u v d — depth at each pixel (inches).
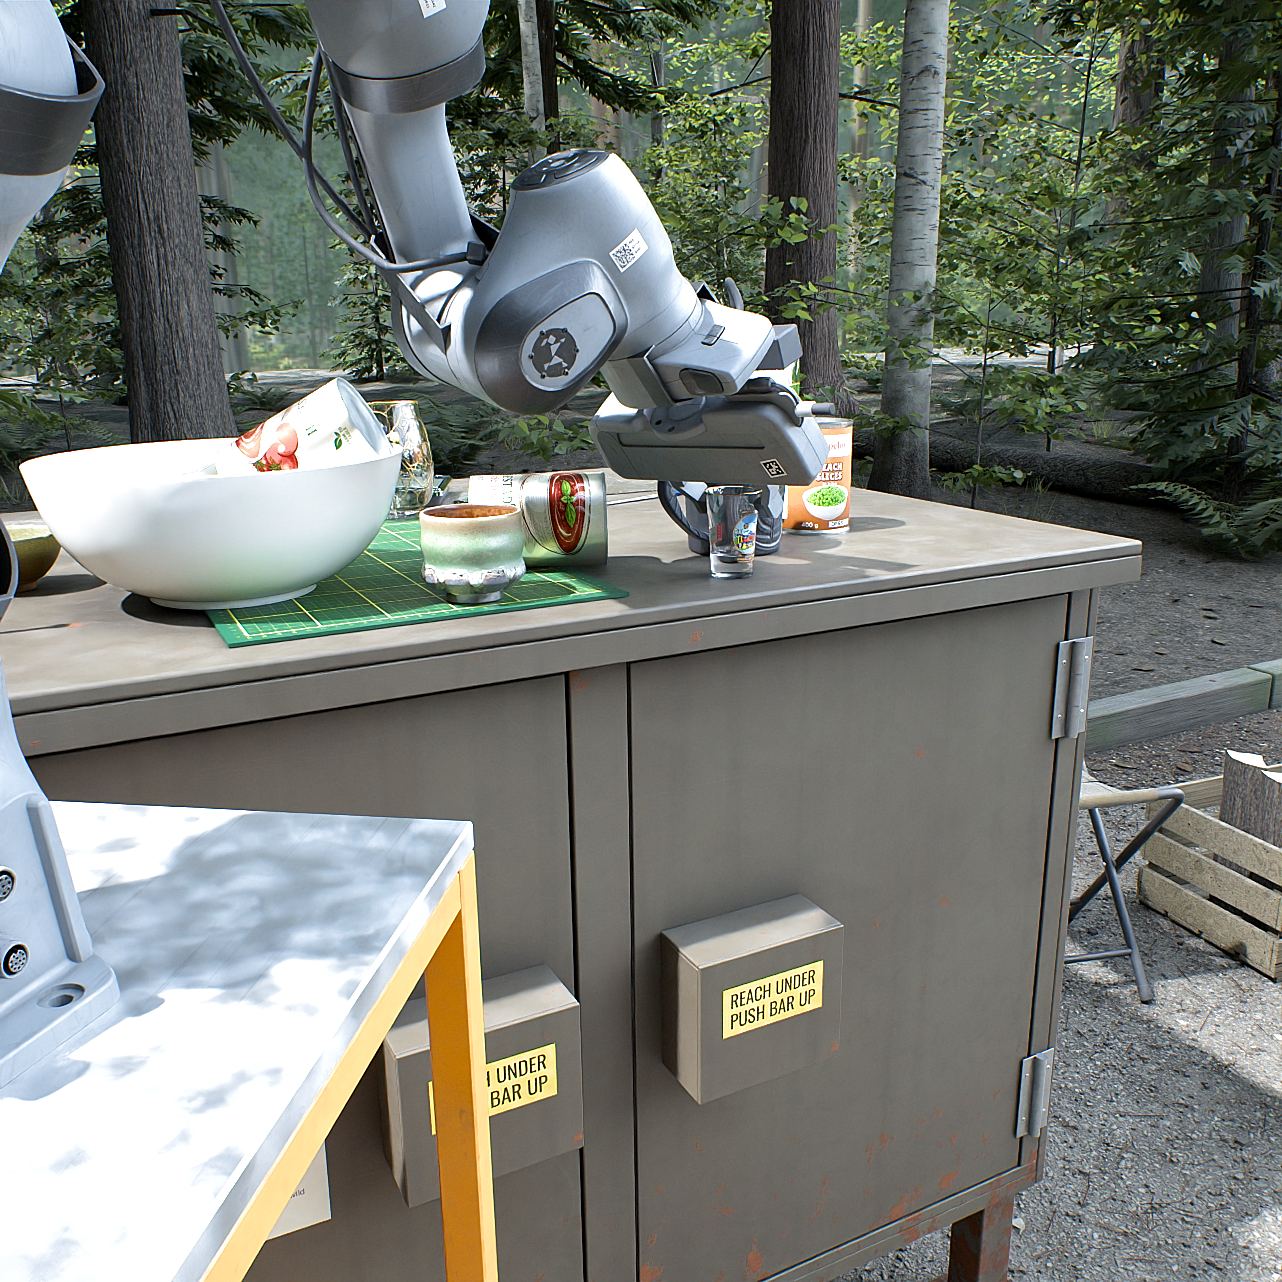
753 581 37.55
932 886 44.62
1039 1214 60.96
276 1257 35.15
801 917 39.79
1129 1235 59.30
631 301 31.18
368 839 23.57
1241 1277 56.71
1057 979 49.43
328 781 32.44
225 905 20.94
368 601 34.95
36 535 38.95
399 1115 33.14
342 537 33.66
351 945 19.53
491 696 34.16
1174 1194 62.19
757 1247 44.77
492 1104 34.29
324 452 35.01
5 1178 14.23
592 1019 38.53
